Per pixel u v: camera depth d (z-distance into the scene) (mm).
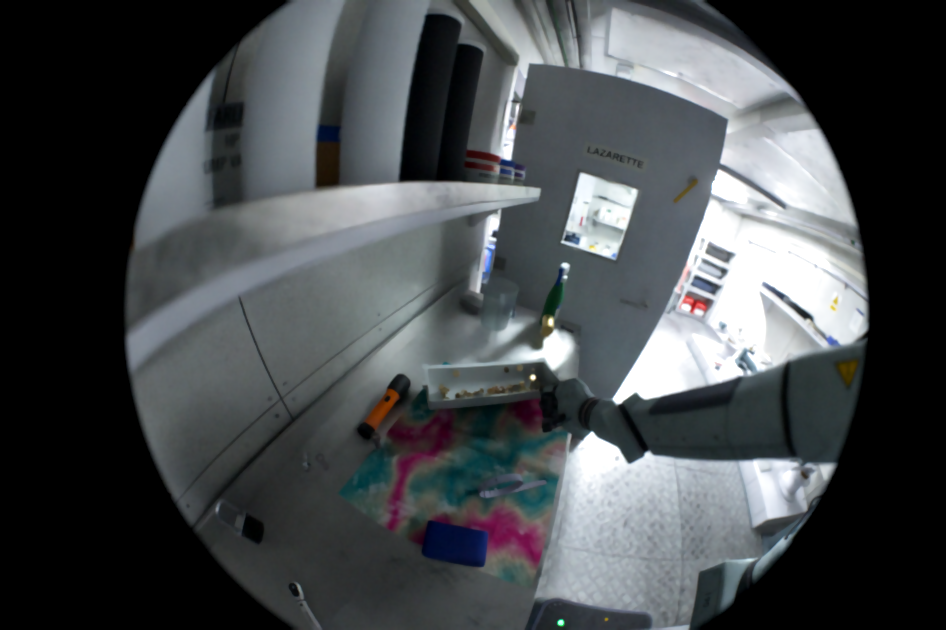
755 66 266
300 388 392
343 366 506
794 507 668
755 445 107
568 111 807
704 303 3802
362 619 164
